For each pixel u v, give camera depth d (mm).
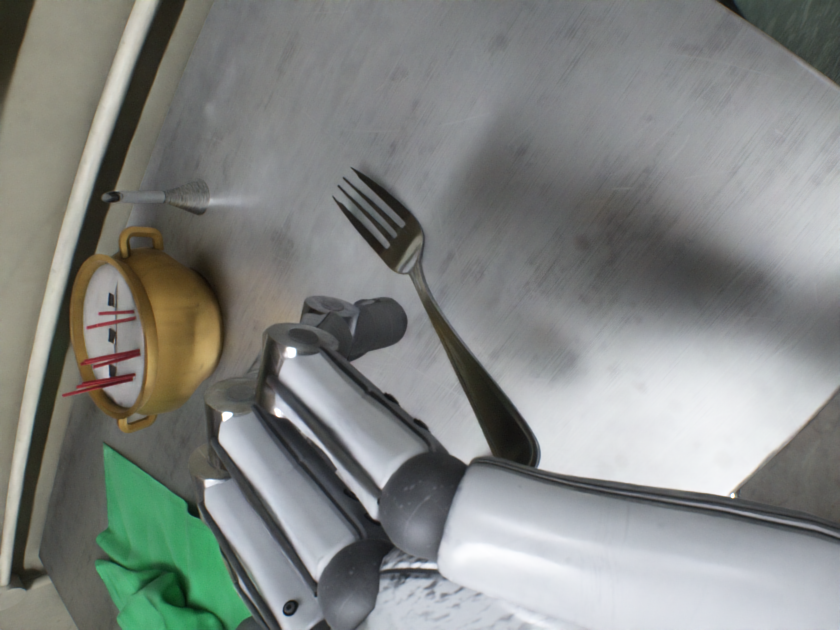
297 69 359
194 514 475
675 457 261
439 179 313
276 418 140
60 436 611
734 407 245
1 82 337
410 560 99
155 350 371
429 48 307
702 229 245
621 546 86
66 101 380
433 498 93
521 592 89
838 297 218
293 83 362
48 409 571
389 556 101
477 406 274
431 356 328
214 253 421
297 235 373
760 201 231
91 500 587
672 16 240
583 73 265
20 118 363
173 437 478
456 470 97
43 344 486
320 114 353
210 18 401
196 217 428
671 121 247
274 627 124
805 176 220
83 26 352
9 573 673
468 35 294
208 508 154
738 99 230
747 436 243
